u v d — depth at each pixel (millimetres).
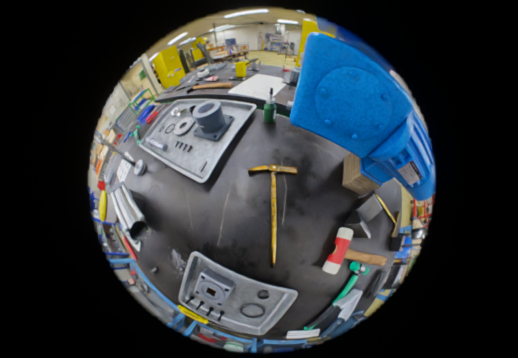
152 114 404
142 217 166
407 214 974
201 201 257
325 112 114
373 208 200
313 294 173
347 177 254
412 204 1031
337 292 164
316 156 302
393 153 82
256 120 347
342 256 176
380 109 62
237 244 226
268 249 223
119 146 364
